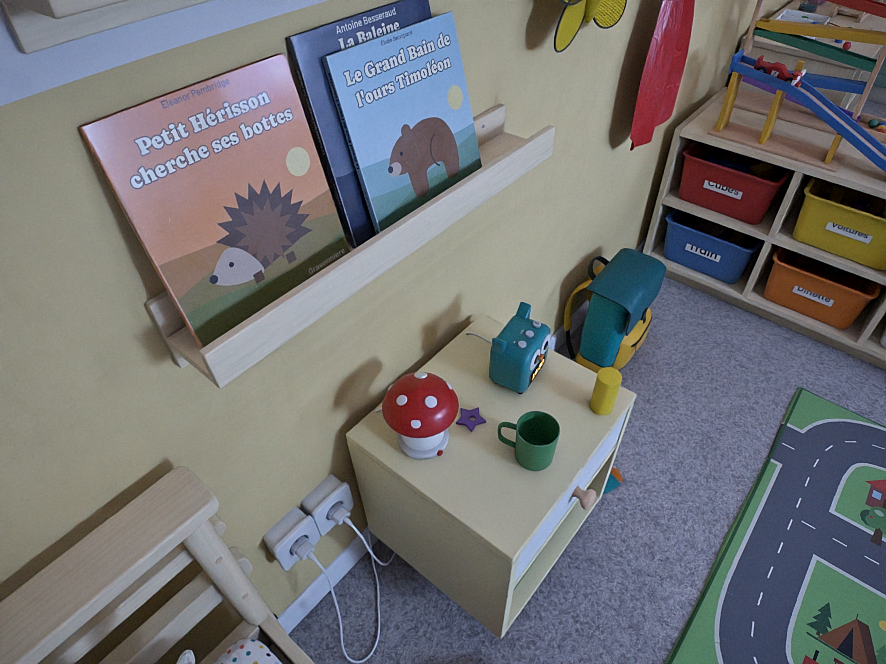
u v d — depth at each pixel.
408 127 0.688
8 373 0.488
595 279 1.432
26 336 0.487
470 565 0.900
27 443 0.529
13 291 0.462
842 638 1.073
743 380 1.570
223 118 0.528
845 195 1.701
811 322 1.636
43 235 0.463
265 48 0.547
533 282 1.336
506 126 0.949
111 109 0.462
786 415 1.474
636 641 1.093
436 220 0.722
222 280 0.571
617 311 1.408
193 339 0.589
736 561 1.196
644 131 1.336
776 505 1.287
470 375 1.023
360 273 0.649
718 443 1.422
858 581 1.153
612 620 1.123
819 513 1.268
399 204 0.708
